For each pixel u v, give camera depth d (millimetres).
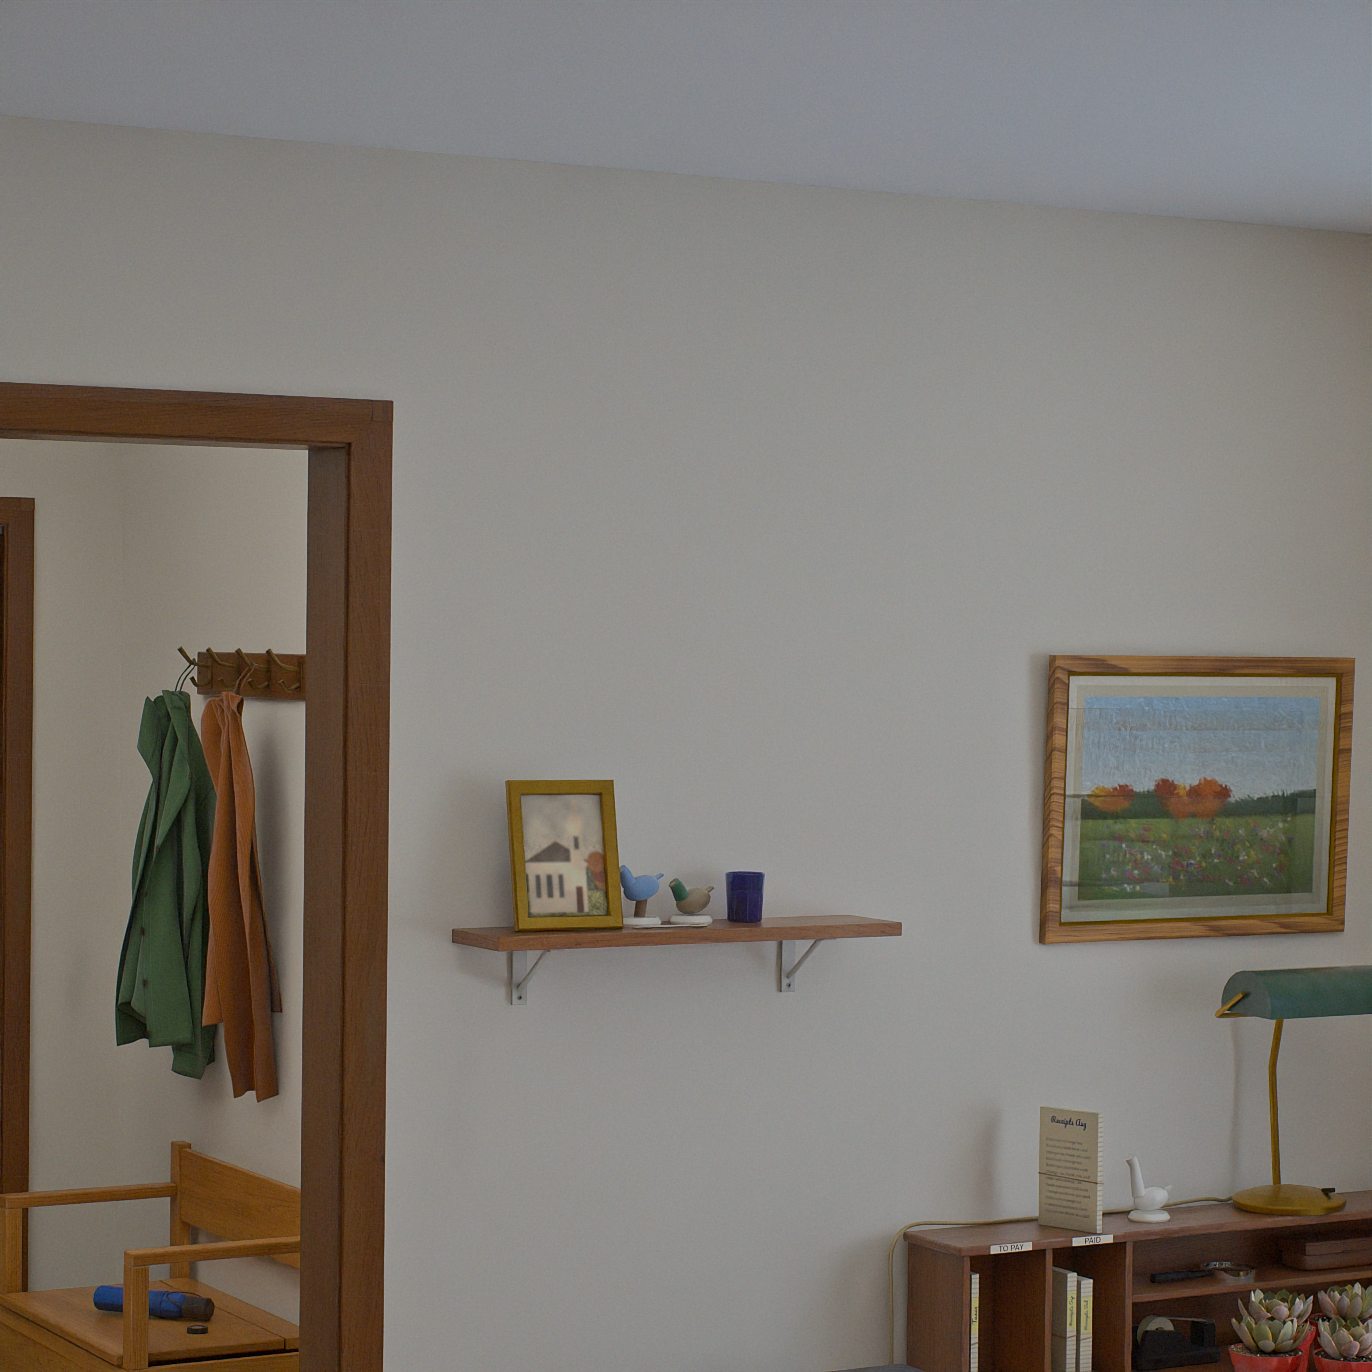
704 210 4769
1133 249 5130
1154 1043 5178
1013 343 5027
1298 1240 5194
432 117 4254
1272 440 5266
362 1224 4531
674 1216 4777
